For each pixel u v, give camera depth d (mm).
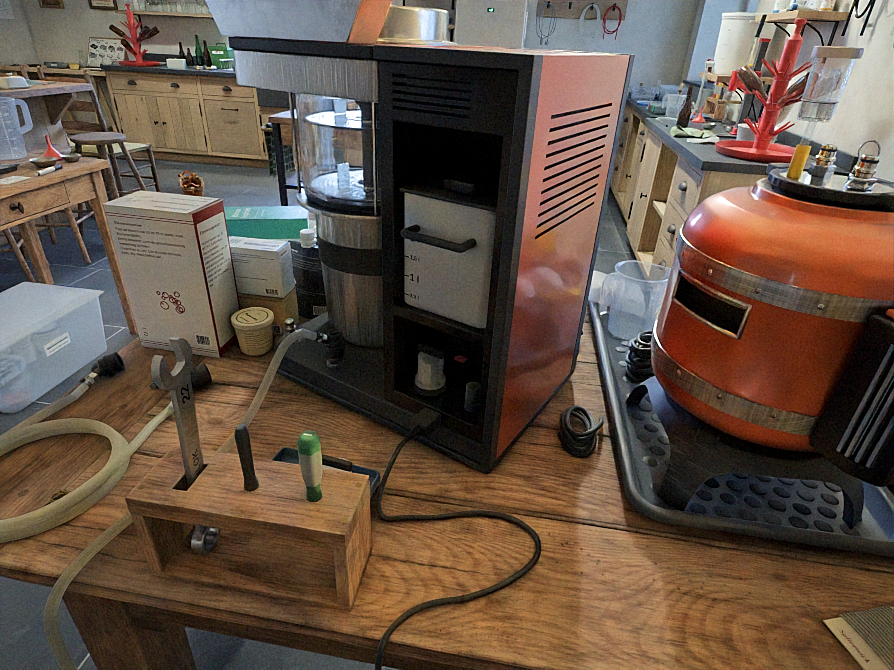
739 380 606
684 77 4982
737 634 554
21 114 3475
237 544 615
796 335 554
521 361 704
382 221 664
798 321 548
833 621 565
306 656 1266
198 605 562
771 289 548
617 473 754
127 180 4991
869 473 540
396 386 780
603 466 766
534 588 591
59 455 740
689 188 2516
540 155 557
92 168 2121
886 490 705
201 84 5294
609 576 608
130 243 891
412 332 772
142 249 892
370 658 624
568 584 597
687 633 553
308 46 612
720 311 630
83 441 767
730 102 3256
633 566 621
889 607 581
